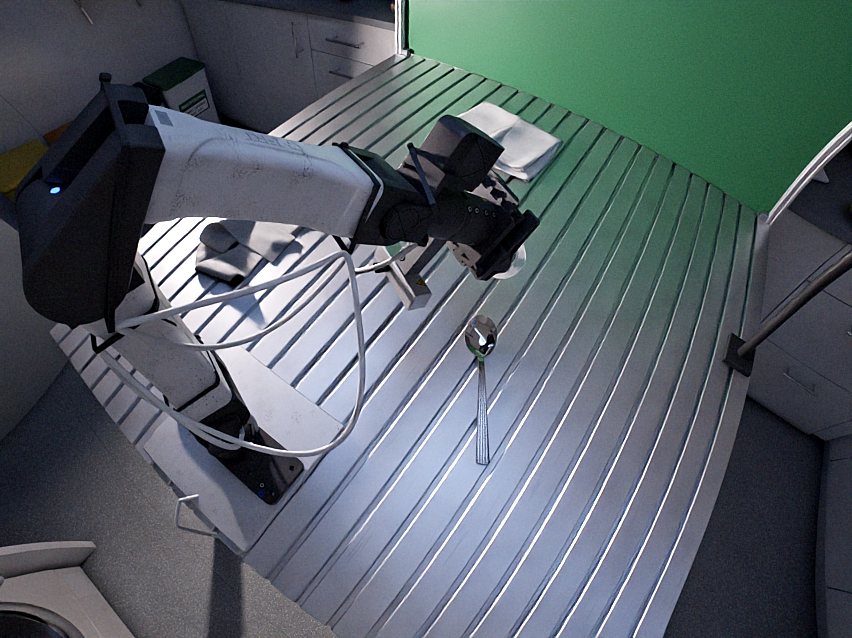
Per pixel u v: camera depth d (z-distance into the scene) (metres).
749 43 0.613
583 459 0.549
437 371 0.610
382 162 0.378
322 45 1.479
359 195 0.325
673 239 0.766
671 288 0.703
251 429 0.522
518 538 0.495
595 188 0.823
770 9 0.568
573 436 0.566
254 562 0.461
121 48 1.602
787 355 1.227
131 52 1.648
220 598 1.124
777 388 1.348
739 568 1.202
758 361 1.335
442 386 0.599
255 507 0.487
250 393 0.566
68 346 0.595
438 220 0.392
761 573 1.191
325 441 0.539
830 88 0.592
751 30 0.599
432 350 0.626
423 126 0.912
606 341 0.644
